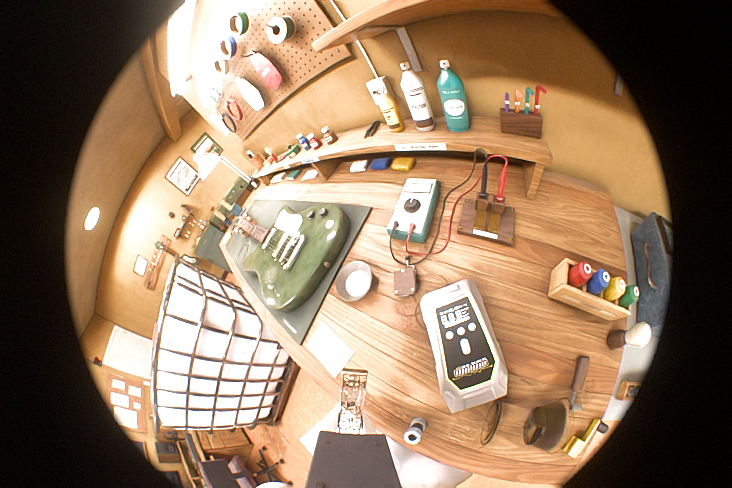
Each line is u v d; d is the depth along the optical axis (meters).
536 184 0.239
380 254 0.392
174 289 0.610
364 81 0.338
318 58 0.277
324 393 1.075
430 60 0.223
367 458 0.069
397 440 0.186
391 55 0.244
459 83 0.196
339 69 0.318
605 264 0.130
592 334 0.109
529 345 0.178
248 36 0.185
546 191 0.262
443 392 0.178
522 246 0.255
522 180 0.305
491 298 0.248
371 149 0.403
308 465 0.707
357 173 0.592
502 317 0.224
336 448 0.078
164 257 1.662
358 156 0.654
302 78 0.351
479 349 0.185
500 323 0.222
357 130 0.495
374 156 0.605
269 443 0.909
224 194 2.460
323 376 0.306
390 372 0.263
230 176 2.454
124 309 0.877
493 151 0.242
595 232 0.163
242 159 2.536
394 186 0.478
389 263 0.372
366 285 0.365
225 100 0.486
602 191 0.162
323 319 0.375
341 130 0.552
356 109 0.442
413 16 0.106
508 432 0.116
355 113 0.459
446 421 0.178
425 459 0.234
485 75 0.194
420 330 0.281
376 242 0.413
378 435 0.100
